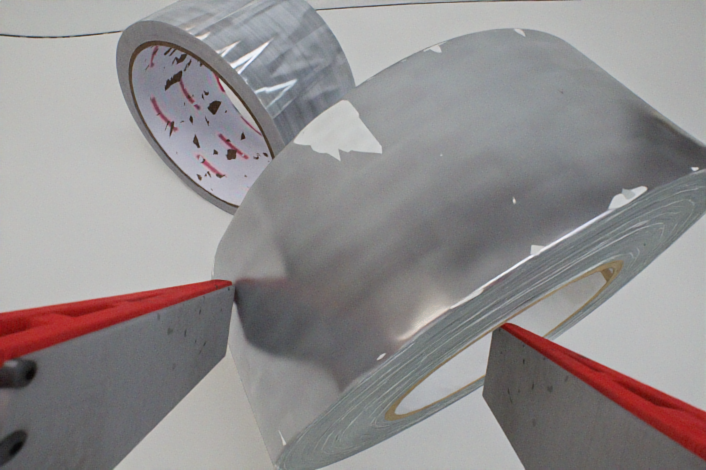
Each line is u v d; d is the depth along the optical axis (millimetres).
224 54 153
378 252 73
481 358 163
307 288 80
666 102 350
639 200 68
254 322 92
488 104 78
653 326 219
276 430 89
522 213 67
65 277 209
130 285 210
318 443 99
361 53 351
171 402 71
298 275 82
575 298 144
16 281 205
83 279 210
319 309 78
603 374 59
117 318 53
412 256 70
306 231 82
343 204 79
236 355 106
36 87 296
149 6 340
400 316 68
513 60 85
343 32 369
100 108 287
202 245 227
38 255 215
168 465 164
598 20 434
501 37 91
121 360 53
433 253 69
